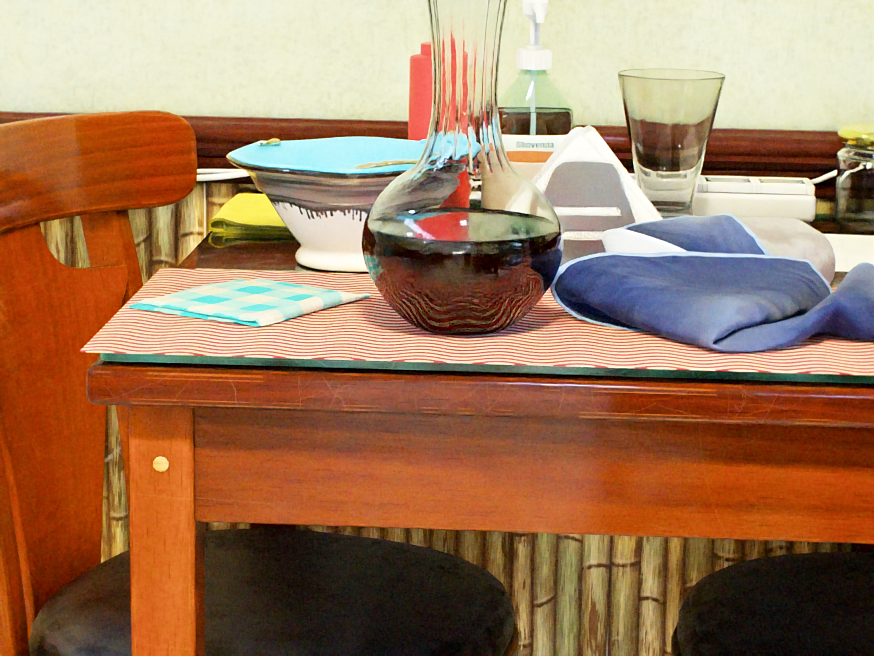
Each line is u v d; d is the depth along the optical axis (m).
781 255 1.655
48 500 1.941
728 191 2.015
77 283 1.990
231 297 1.616
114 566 1.954
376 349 1.475
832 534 1.484
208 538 2.032
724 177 2.054
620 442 1.479
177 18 2.114
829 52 2.086
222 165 2.125
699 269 1.600
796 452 1.474
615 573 2.205
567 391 1.445
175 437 1.492
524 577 2.211
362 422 1.486
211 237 1.938
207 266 1.817
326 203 1.705
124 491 2.215
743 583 1.932
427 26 2.102
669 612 2.210
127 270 2.038
